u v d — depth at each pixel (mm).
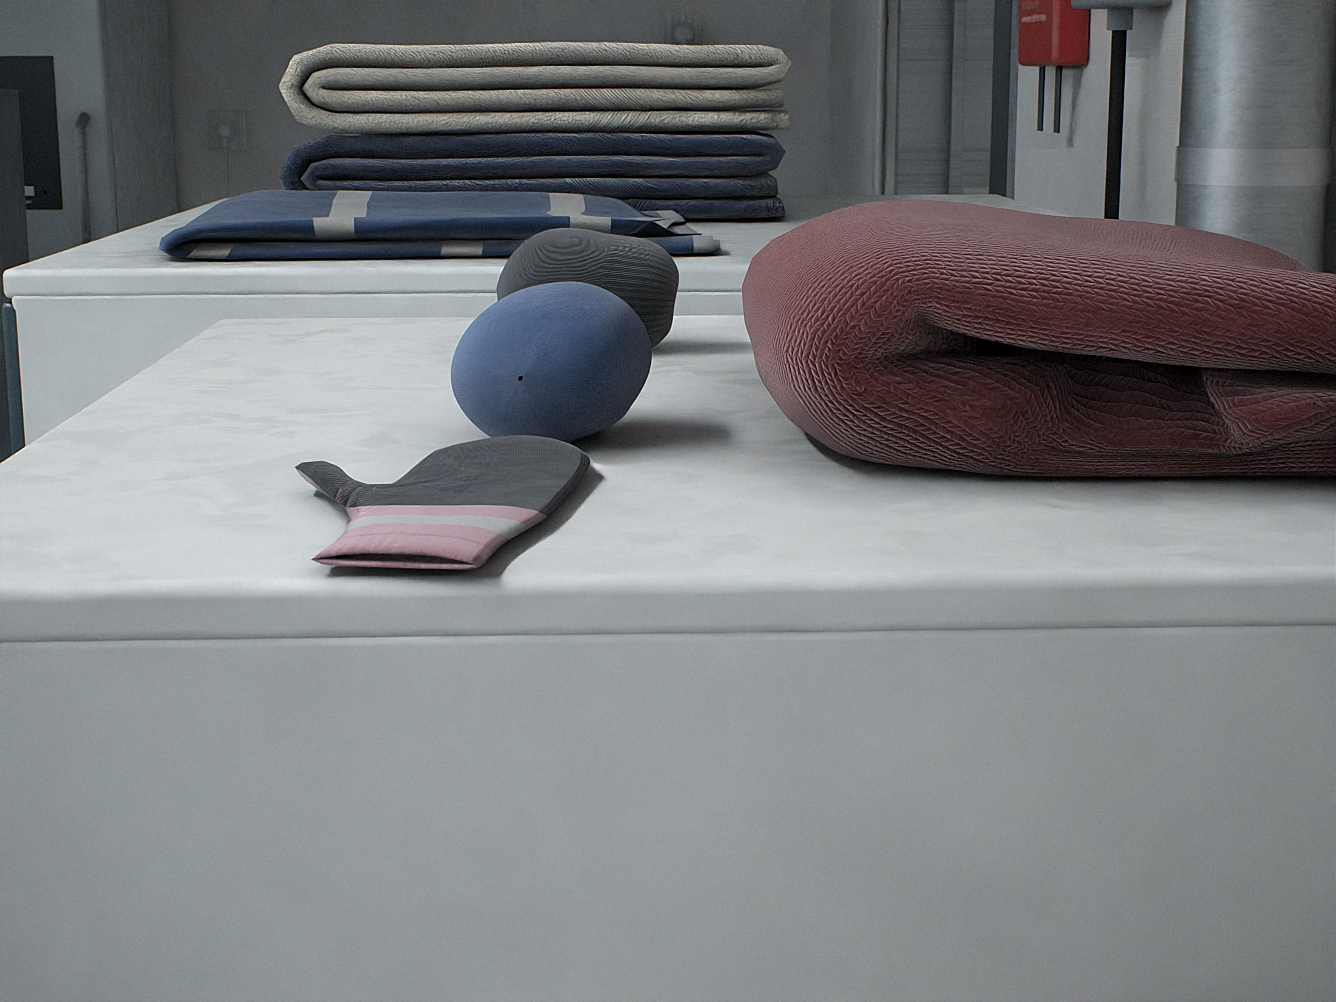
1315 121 1330
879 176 3554
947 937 557
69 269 1184
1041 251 643
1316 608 541
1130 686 544
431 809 543
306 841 544
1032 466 653
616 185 1528
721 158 1528
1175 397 662
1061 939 558
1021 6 2229
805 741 543
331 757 539
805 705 541
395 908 549
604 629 535
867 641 538
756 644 537
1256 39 1312
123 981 550
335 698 536
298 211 1413
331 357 952
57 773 537
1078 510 613
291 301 1190
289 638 533
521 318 697
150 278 1184
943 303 626
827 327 641
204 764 538
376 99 1505
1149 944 560
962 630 540
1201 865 555
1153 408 656
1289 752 549
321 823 543
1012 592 537
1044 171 2303
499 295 965
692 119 1525
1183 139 1367
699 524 595
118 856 543
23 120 3721
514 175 1533
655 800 545
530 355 692
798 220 1566
